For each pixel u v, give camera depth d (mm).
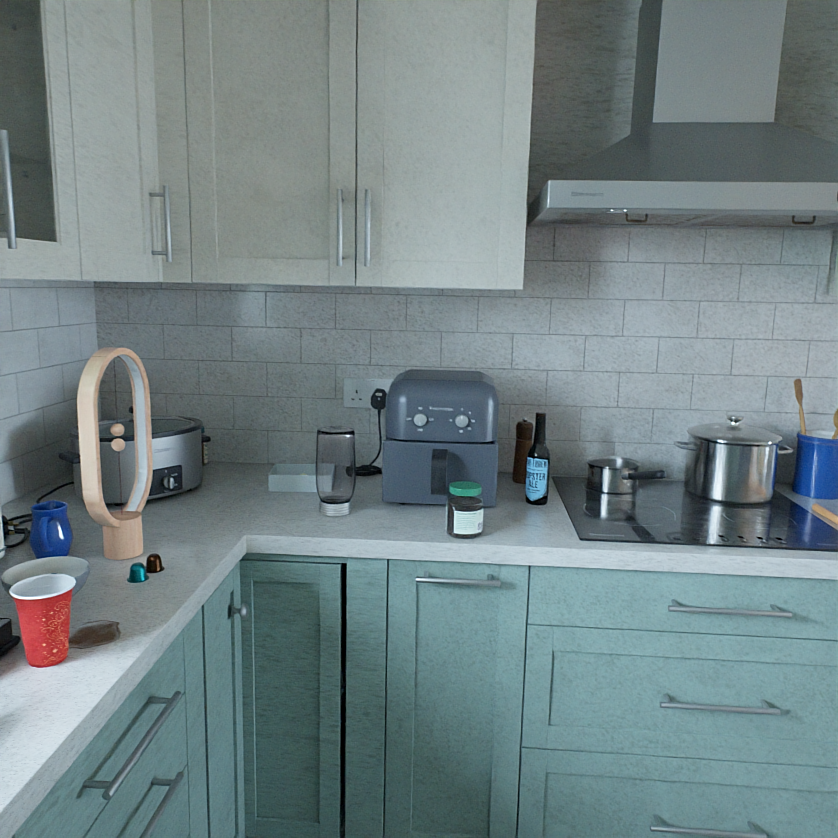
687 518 1704
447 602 1574
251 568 1582
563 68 1923
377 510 1732
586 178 1512
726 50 1659
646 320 2013
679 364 2028
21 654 1041
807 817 1606
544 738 1606
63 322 1946
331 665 1609
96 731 927
